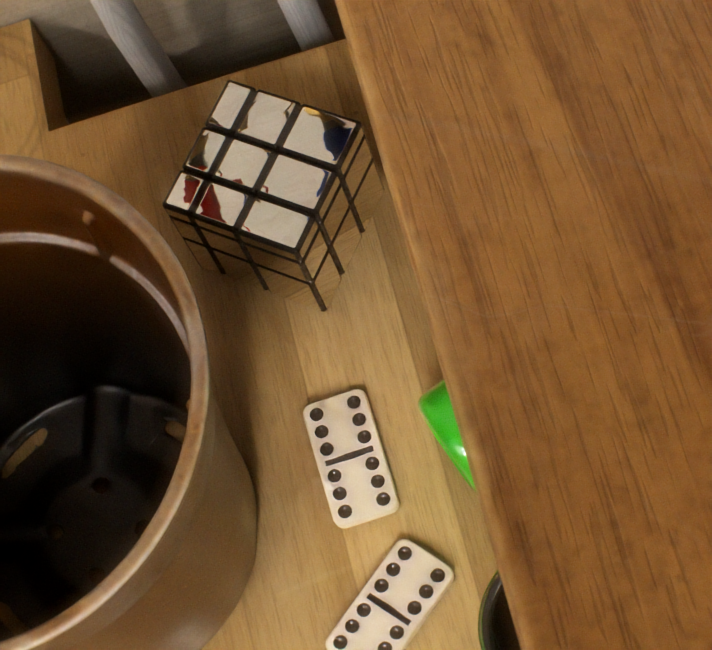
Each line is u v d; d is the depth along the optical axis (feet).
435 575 2.007
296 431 2.118
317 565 2.049
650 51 0.750
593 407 0.692
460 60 0.764
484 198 0.736
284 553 2.061
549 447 0.689
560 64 0.755
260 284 2.176
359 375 2.133
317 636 2.015
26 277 1.903
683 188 0.723
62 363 2.098
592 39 0.757
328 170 2.036
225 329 2.186
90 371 2.123
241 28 2.595
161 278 1.706
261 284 2.176
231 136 2.087
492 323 0.713
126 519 2.083
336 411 2.102
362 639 1.988
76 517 2.095
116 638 1.753
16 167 1.713
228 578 1.946
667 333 0.699
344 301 2.174
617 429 0.687
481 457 0.692
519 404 0.698
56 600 2.070
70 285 1.912
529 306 0.714
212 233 2.069
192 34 2.577
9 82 2.387
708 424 0.682
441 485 2.062
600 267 0.715
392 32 0.775
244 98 2.093
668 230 0.716
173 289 1.635
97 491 2.130
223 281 2.213
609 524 0.673
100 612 1.596
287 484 2.094
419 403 1.976
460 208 0.736
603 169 0.732
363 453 2.077
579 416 0.692
